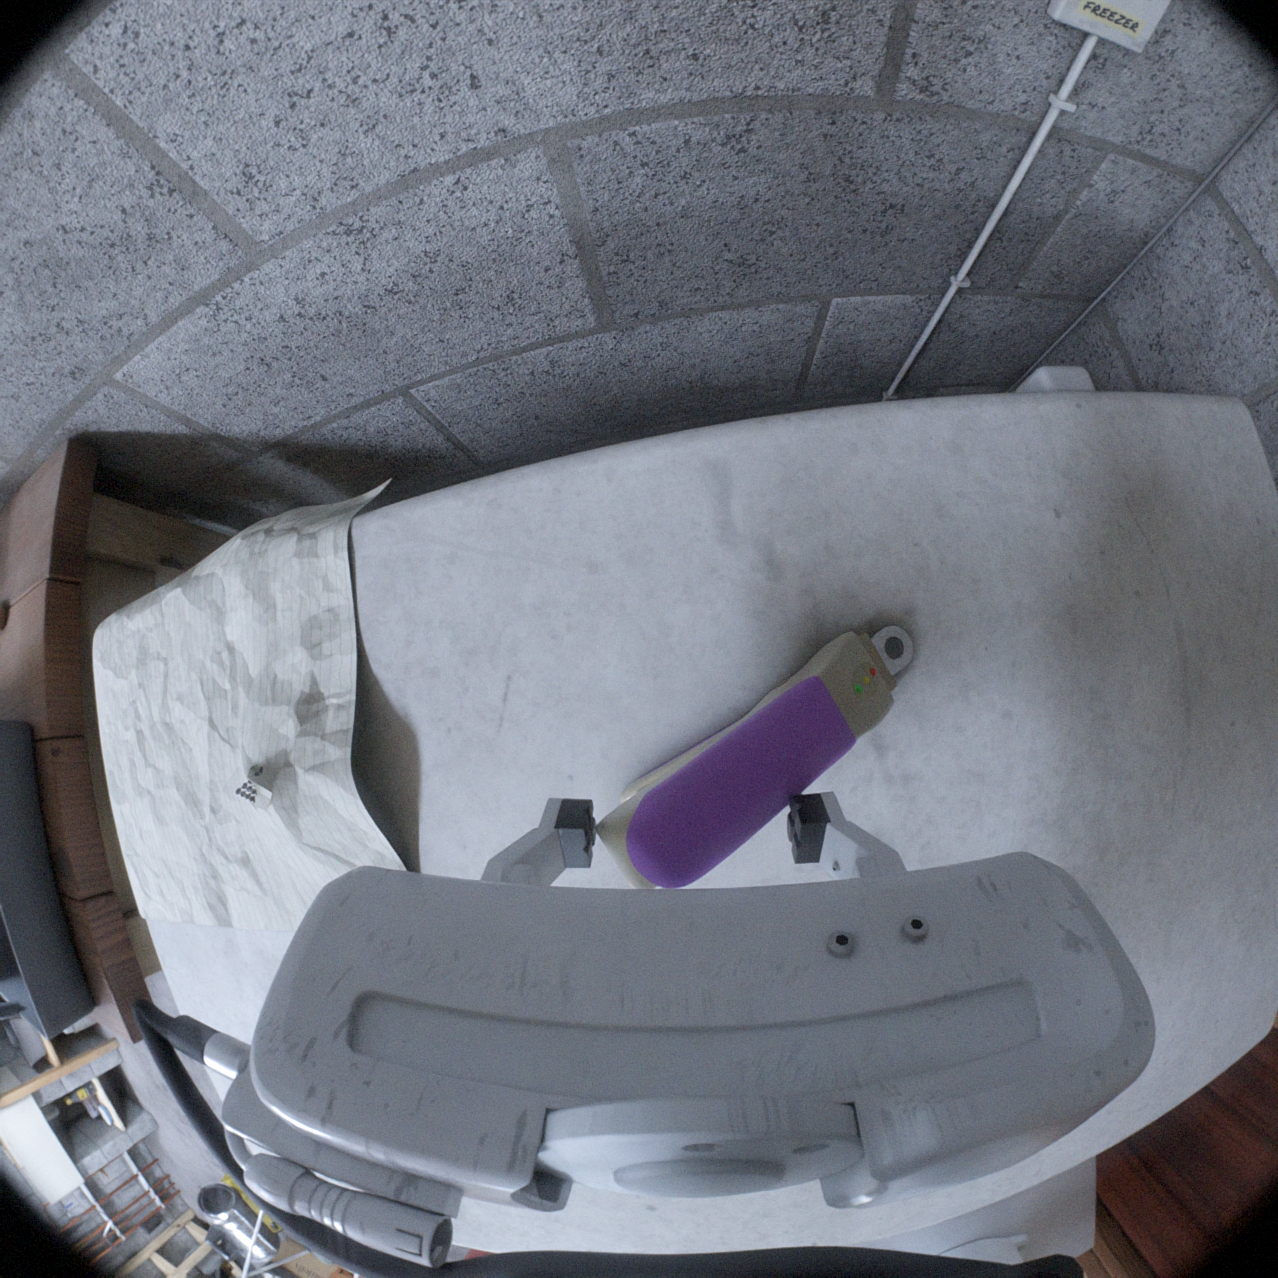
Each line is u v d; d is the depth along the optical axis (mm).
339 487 638
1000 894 97
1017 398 239
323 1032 71
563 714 247
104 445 346
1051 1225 214
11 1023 699
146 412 339
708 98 214
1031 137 210
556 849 149
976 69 165
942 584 234
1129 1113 174
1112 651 219
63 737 284
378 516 270
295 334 339
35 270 136
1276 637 199
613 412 618
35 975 184
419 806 250
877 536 239
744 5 146
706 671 242
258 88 128
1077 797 214
